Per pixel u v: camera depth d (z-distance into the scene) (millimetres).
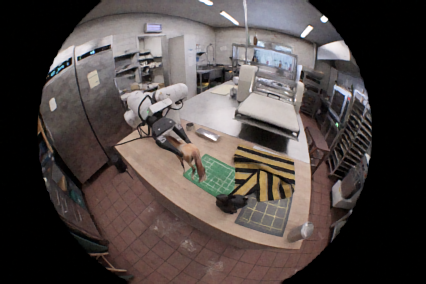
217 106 1114
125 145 688
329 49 919
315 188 1101
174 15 1985
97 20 621
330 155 1342
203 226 582
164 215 1072
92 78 905
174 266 563
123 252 543
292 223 282
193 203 418
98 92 1071
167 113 624
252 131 793
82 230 310
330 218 569
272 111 753
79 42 607
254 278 360
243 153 628
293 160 553
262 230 295
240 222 339
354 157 709
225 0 1197
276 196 401
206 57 3999
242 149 653
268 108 790
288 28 1807
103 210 921
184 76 2783
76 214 408
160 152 647
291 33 2106
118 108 1454
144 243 737
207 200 429
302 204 337
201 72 2980
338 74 1455
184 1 1237
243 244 481
